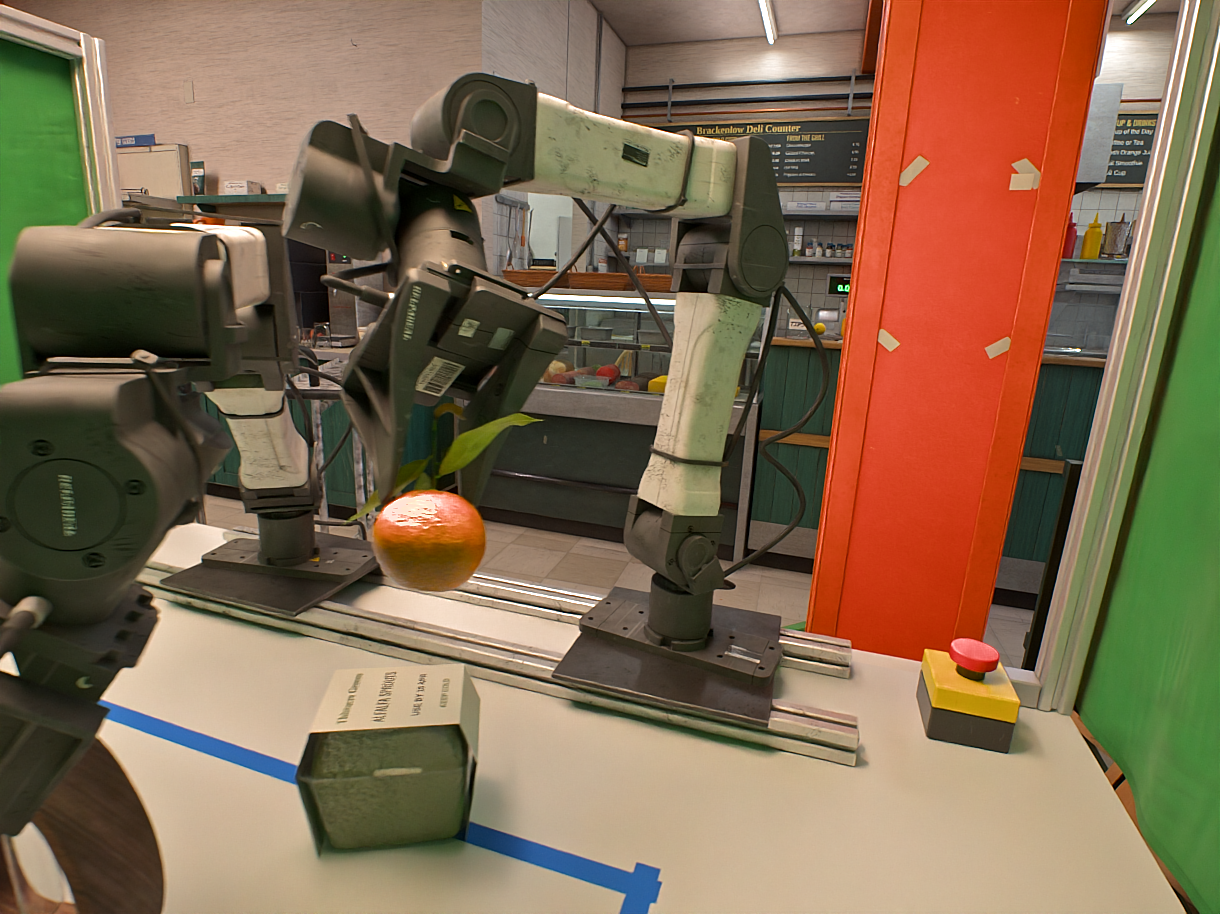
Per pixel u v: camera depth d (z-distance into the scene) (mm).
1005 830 472
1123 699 544
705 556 586
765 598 2709
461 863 428
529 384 379
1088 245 2491
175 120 3816
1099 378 2388
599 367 3777
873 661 700
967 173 929
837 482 1084
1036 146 895
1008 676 627
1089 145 3565
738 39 4784
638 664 607
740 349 569
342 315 3349
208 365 295
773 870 432
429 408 3372
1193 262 516
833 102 4676
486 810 473
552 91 3914
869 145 1148
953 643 583
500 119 396
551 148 424
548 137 421
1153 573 520
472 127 386
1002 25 876
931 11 899
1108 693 565
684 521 570
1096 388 2399
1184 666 458
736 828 466
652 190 485
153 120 3871
